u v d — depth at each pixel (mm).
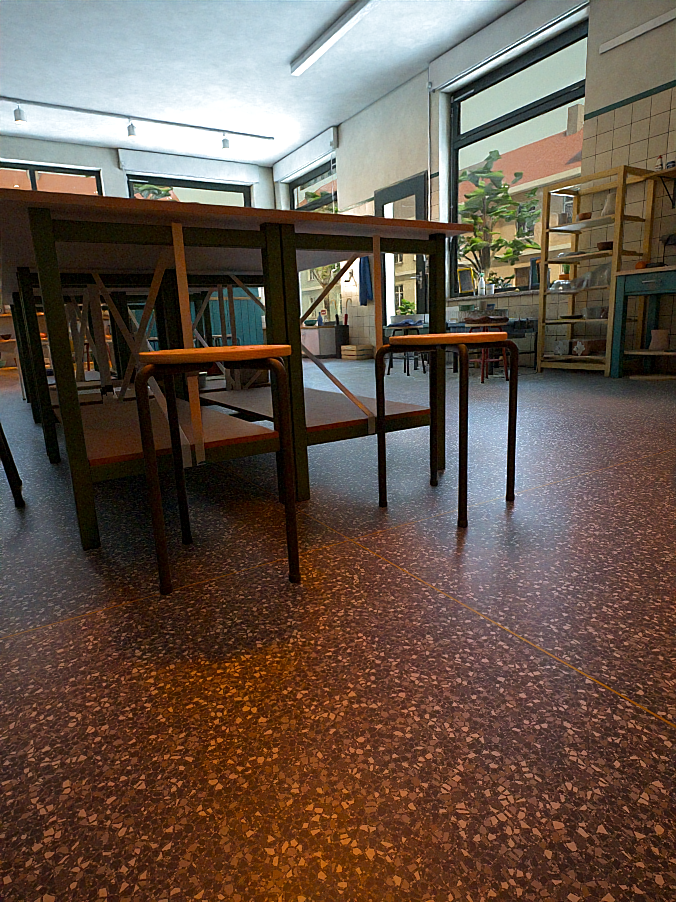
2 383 6348
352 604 979
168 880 500
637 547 1164
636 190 4387
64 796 597
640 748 628
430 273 1708
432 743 649
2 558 1255
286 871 504
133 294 3645
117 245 1628
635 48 4229
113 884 499
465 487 1296
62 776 624
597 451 1993
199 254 1894
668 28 4015
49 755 656
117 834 548
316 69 6029
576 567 1085
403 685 755
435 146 6201
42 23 4918
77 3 4646
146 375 961
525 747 636
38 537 1378
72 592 1073
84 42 5266
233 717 707
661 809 550
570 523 1315
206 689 764
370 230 1561
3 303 3969
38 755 657
